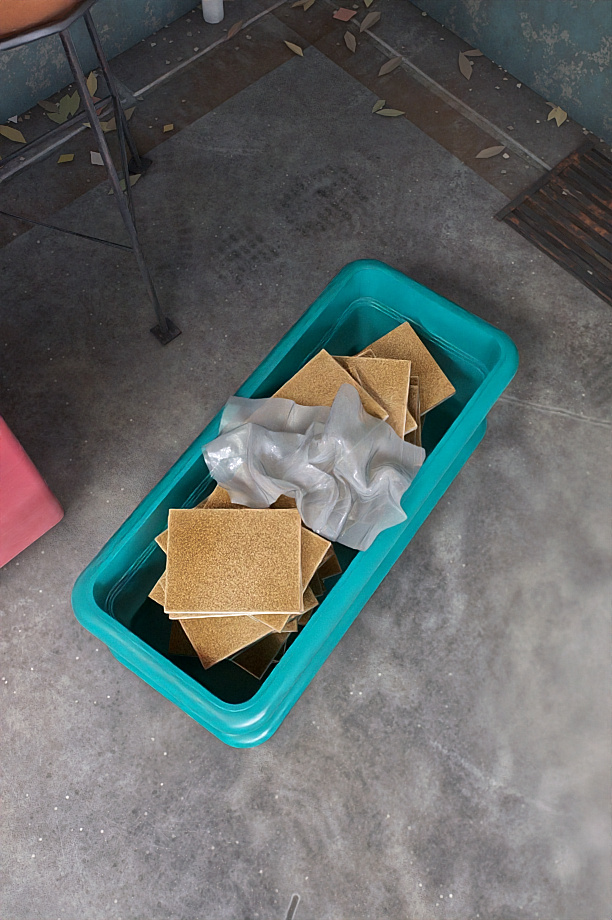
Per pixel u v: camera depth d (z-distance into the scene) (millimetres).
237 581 784
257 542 793
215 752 892
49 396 1059
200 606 779
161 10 1293
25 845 854
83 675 922
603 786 882
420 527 994
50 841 856
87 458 1026
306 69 1288
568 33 1163
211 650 805
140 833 860
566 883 845
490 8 1236
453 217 1177
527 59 1245
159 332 1092
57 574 968
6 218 1170
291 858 852
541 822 867
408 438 896
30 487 845
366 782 881
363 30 1313
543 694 919
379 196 1191
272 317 1109
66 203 1181
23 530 897
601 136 1232
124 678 922
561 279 1137
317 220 1173
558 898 839
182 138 1230
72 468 1020
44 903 834
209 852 853
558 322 1110
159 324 1078
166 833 860
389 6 1345
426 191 1195
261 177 1203
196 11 1336
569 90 1223
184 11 1327
